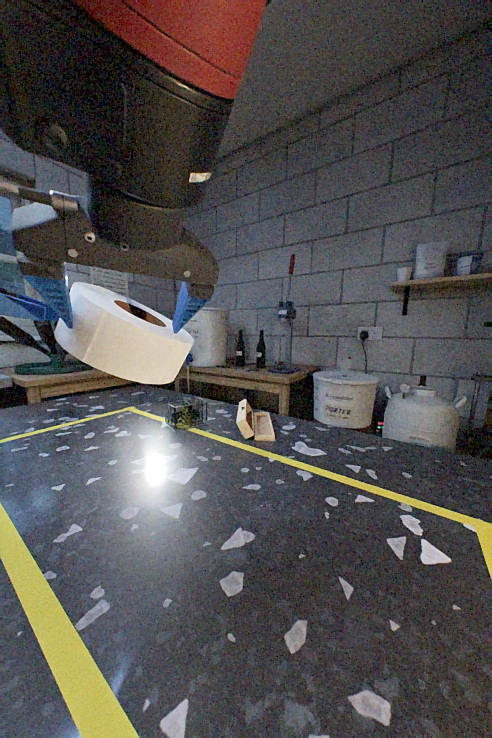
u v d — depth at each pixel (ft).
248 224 6.433
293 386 6.322
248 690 0.700
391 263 4.795
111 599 0.934
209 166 0.453
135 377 0.857
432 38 3.892
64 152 0.370
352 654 0.783
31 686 0.702
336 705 0.674
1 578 1.008
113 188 0.446
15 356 5.069
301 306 5.929
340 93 4.795
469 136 3.965
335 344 5.589
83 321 0.771
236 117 5.357
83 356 0.790
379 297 4.976
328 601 0.938
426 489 1.638
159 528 1.278
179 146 0.381
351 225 5.083
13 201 5.171
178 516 1.364
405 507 1.462
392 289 4.656
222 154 6.464
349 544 1.196
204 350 5.429
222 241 6.955
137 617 0.876
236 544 1.187
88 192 0.477
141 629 0.841
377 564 1.093
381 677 0.731
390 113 4.486
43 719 0.643
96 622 0.859
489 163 3.883
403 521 1.350
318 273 5.600
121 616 0.879
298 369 5.043
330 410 4.153
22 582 0.992
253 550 1.155
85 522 1.311
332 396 4.089
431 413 3.405
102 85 0.316
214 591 0.969
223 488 1.617
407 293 4.692
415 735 0.625
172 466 1.877
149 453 2.075
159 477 1.731
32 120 0.337
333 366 5.683
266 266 6.292
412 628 0.855
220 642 0.808
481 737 0.624
